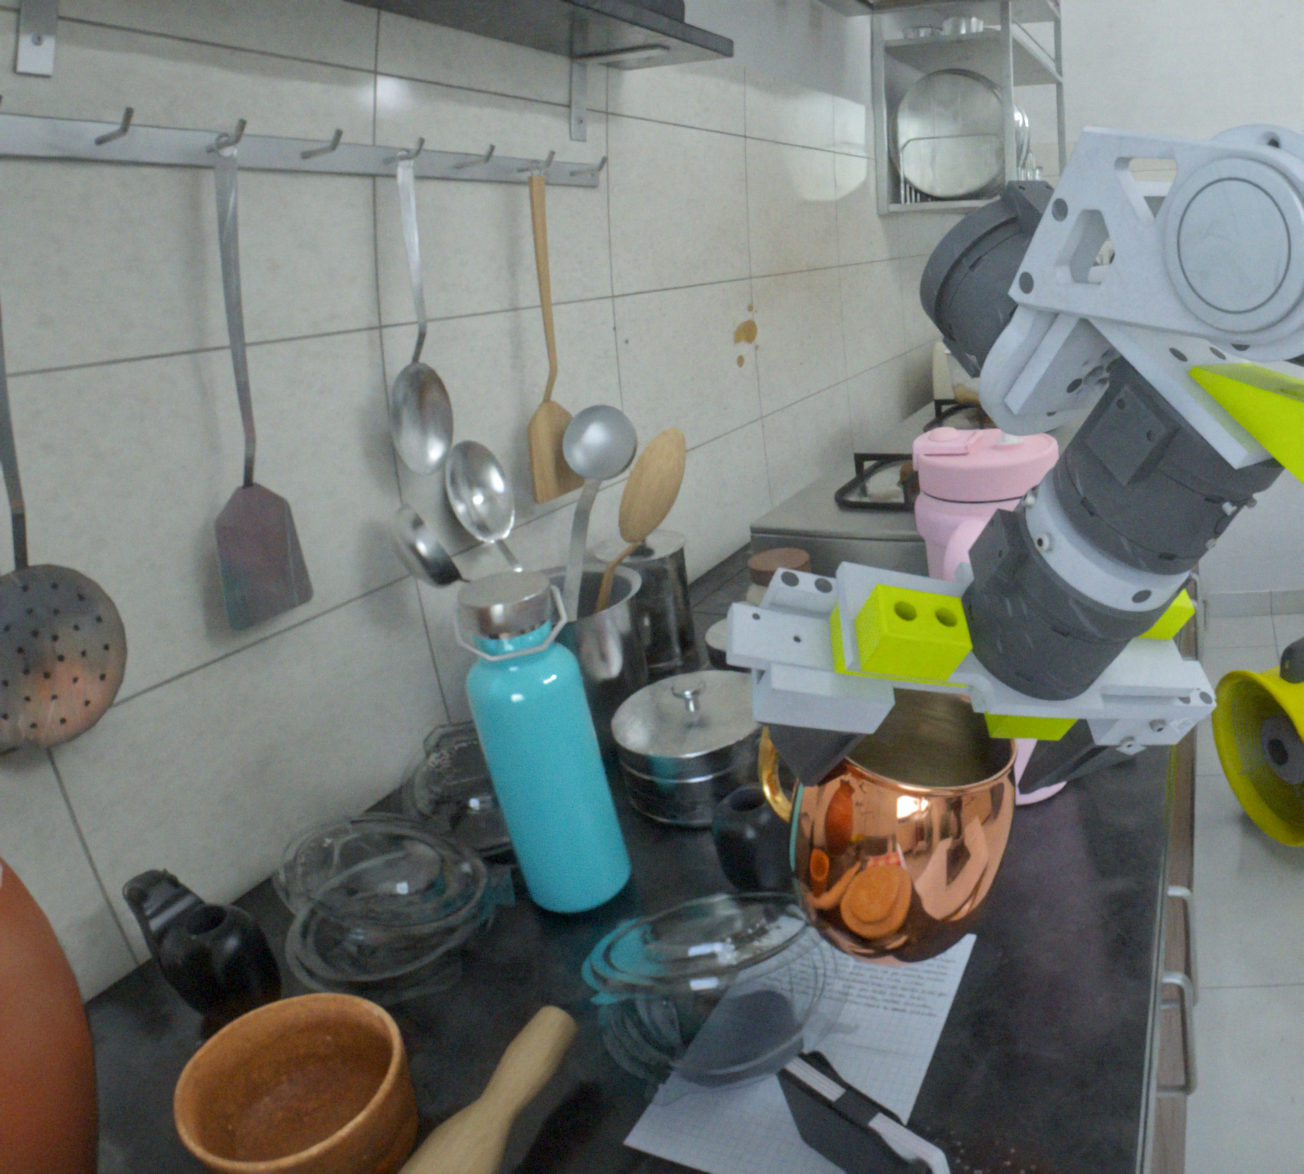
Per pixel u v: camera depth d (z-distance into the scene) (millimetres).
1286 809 1416
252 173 395
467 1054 241
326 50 455
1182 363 245
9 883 104
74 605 228
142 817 238
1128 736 303
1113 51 2487
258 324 394
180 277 338
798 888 264
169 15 328
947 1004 335
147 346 312
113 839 216
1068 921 403
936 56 1737
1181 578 258
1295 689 1380
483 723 349
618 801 474
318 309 445
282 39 416
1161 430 220
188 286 343
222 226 352
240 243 384
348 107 477
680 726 490
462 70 596
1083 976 360
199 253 353
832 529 834
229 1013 190
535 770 355
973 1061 300
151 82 319
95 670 230
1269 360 200
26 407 232
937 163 1634
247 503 352
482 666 361
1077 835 484
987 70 1937
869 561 831
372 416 484
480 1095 221
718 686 551
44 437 240
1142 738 308
